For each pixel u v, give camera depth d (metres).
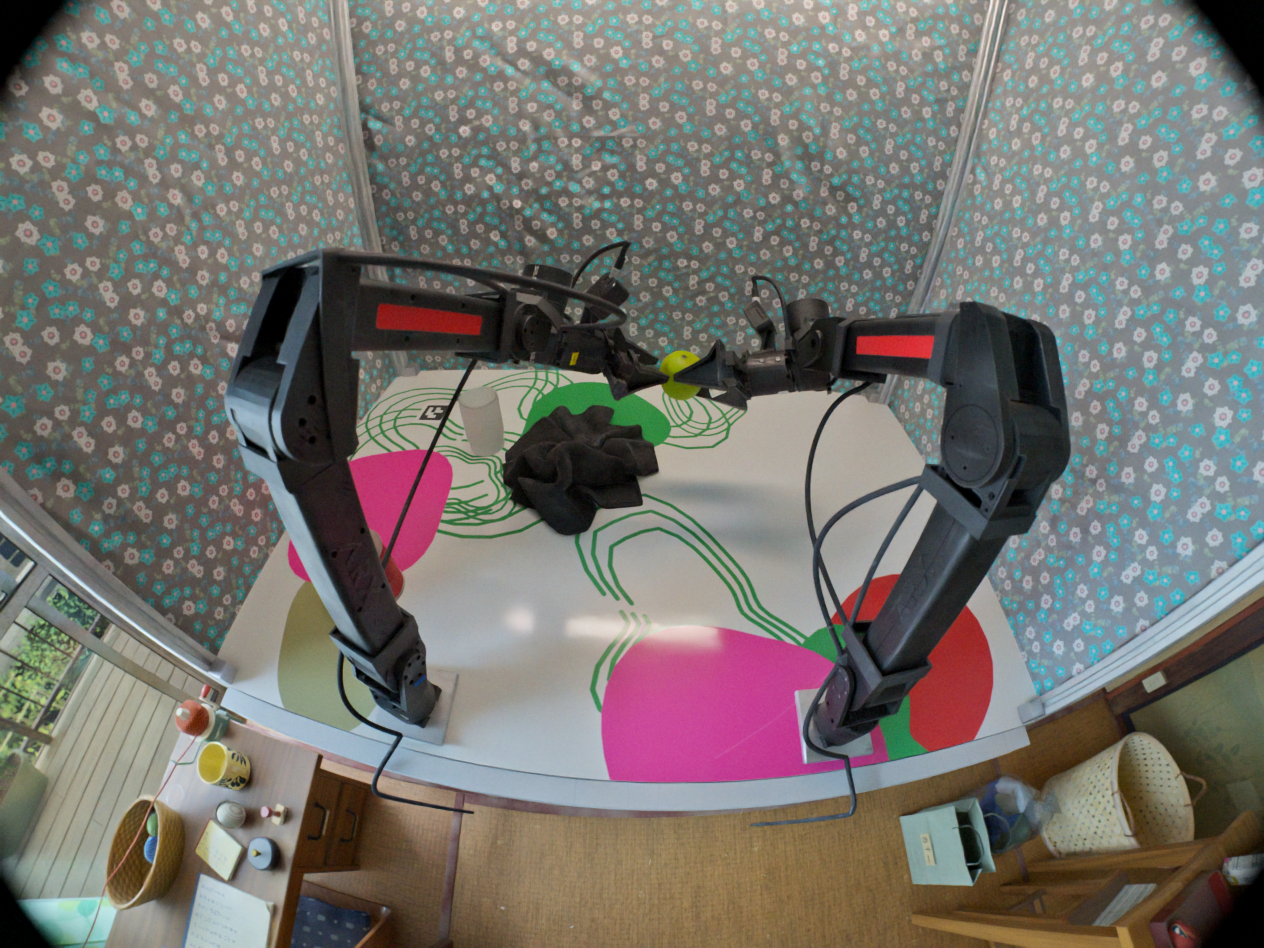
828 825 0.878
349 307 0.194
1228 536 0.170
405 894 0.693
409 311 0.260
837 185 0.622
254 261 0.435
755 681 0.463
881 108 0.499
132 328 0.263
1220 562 0.176
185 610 0.360
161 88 0.188
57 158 0.121
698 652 0.492
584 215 0.707
